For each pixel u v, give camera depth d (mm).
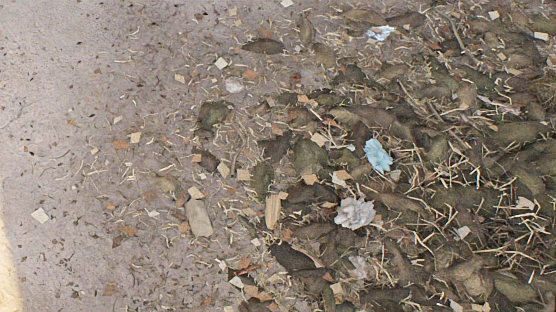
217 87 889
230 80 890
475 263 703
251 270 711
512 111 853
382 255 720
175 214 754
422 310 683
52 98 880
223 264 716
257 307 680
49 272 715
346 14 981
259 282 704
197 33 962
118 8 999
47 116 860
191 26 972
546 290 684
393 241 735
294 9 995
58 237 743
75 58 929
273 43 933
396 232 739
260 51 934
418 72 908
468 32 960
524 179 767
